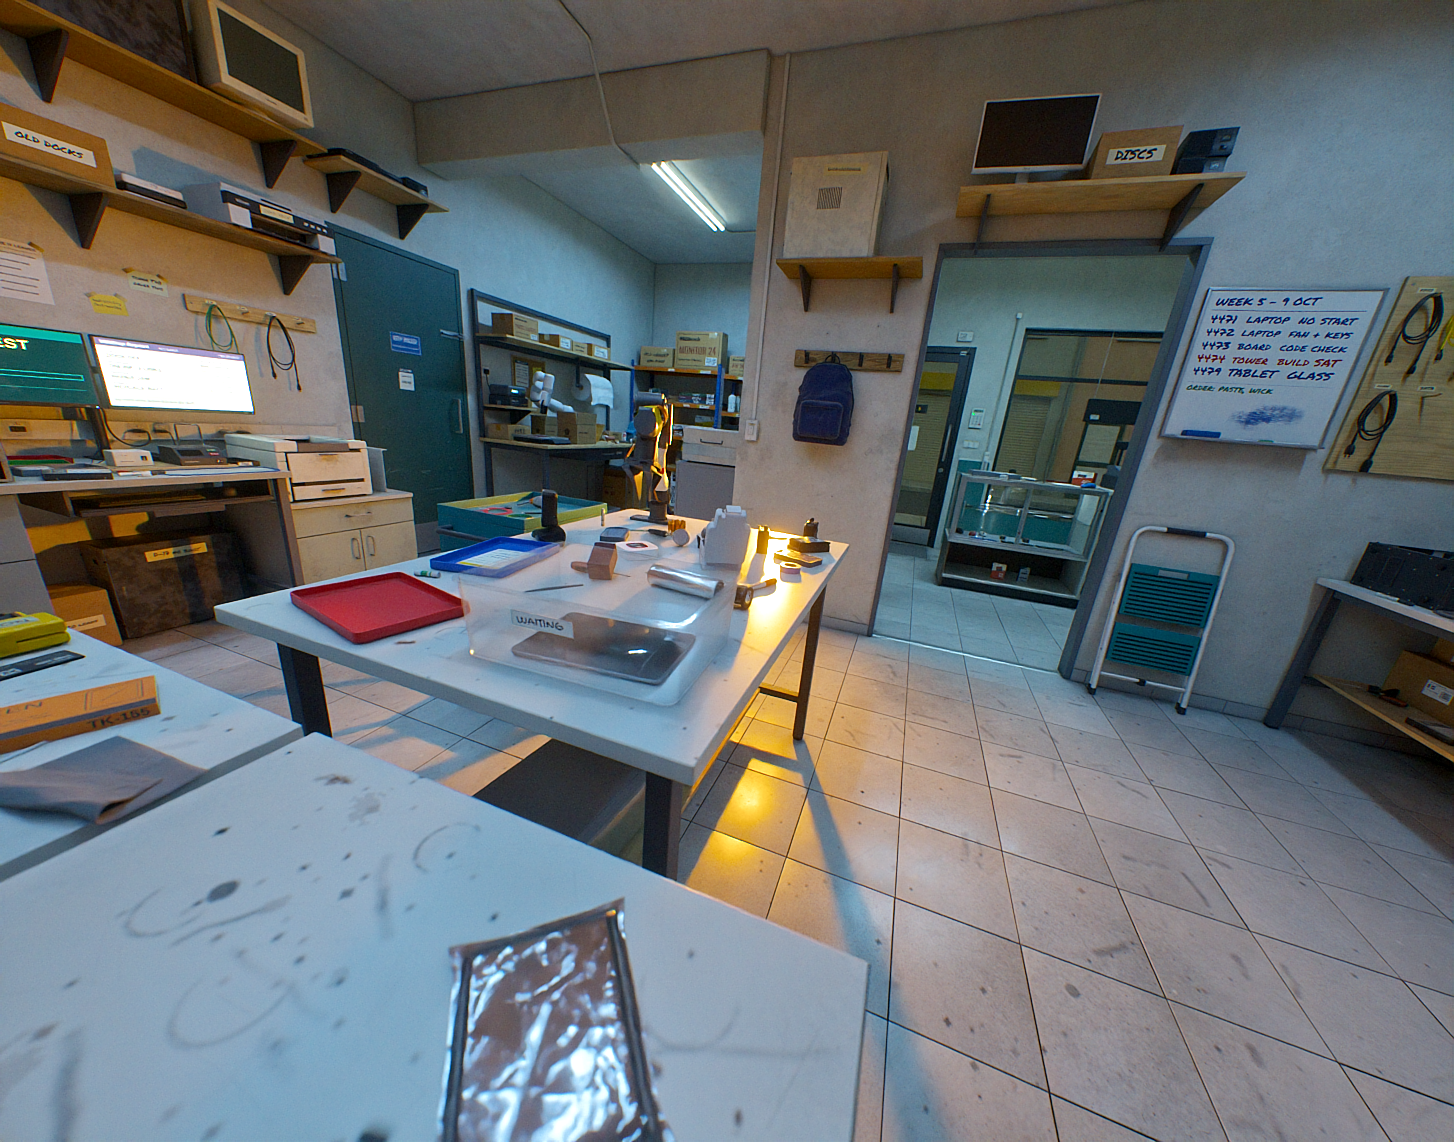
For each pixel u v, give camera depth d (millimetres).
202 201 2189
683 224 4573
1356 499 2073
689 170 3569
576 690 674
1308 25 1801
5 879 397
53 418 2012
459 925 379
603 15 2243
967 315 4890
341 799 485
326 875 408
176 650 2115
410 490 3501
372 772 523
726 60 2415
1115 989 1114
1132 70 1985
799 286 2610
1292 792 1865
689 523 1821
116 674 648
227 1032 305
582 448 4214
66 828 428
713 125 2506
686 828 1445
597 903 406
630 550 1285
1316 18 1791
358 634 735
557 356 4559
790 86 2400
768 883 1293
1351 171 1853
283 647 868
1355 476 2056
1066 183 1945
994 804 1657
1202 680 2426
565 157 2888
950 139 2239
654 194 4009
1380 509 2055
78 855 406
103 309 2080
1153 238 2080
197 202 2201
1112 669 2551
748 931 395
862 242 2266
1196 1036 1037
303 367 2777
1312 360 2006
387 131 2953
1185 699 2354
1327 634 2216
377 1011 322
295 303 2689
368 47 2598
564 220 4389
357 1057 299
